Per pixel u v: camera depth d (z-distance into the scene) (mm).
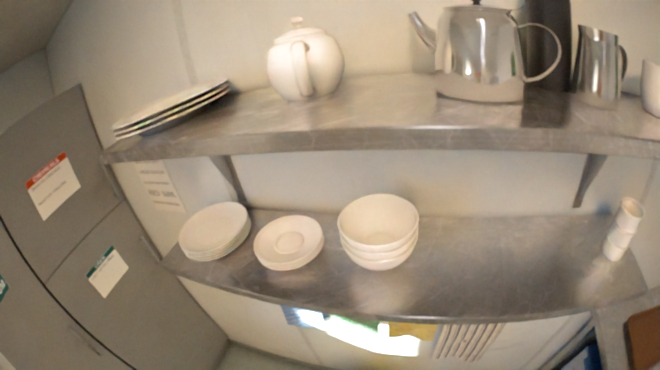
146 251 1076
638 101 260
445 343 818
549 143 205
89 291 716
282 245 575
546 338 817
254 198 733
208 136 314
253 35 483
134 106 671
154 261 1119
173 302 1203
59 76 710
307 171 635
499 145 222
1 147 327
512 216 557
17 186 419
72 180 694
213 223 664
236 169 691
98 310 737
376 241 515
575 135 190
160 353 1026
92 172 796
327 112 308
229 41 500
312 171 632
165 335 1095
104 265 823
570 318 712
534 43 293
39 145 523
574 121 207
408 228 495
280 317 1136
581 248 416
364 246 426
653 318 398
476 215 583
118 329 816
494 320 368
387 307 432
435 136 236
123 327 849
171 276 1219
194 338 1303
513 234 510
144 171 822
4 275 287
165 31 511
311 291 486
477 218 578
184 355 1191
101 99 699
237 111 400
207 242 599
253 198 734
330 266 535
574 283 357
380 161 573
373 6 406
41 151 535
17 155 415
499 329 705
